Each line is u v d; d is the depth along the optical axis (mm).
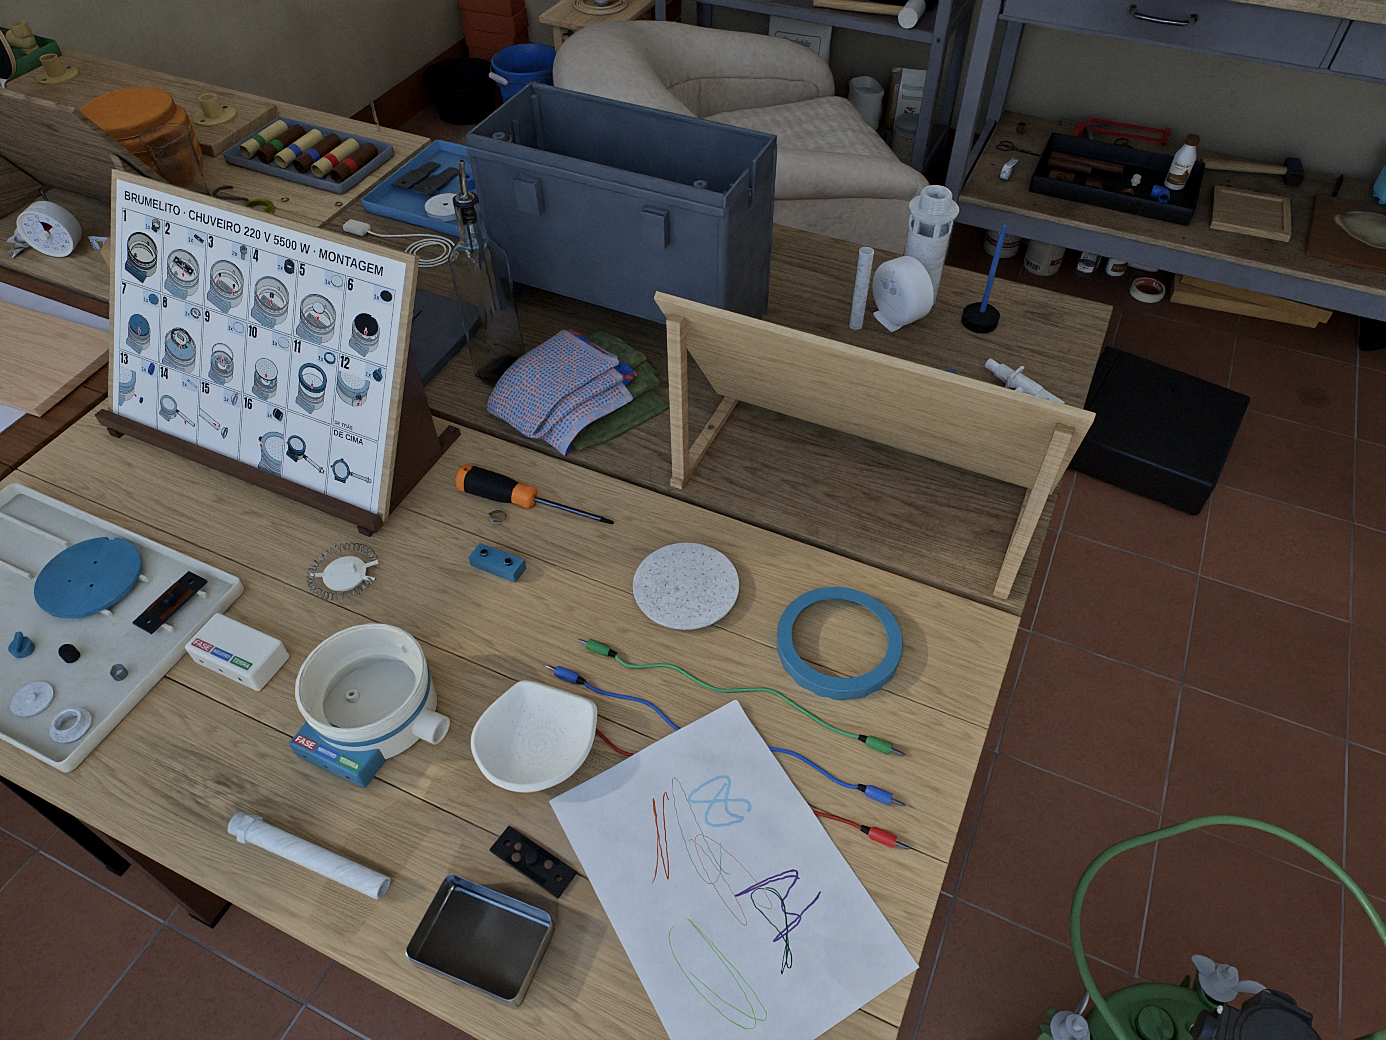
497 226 1303
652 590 1067
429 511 1161
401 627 1051
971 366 1328
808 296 1435
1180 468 2143
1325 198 2588
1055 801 1756
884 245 2312
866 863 878
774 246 1520
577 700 954
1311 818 1732
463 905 855
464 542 1129
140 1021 1528
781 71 2577
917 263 1329
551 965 823
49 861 1698
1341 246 2442
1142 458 2169
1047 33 2803
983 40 2334
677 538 1131
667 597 1060
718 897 858
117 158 1316
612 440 1238
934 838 893
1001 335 1372
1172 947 1589
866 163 2152
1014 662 1950
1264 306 2644
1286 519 2193
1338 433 2374
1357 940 1595
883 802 909
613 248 1242
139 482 1196
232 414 1173
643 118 1270
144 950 1599
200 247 1129
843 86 3173
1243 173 2703
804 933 837
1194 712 1873
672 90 2454
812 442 1235
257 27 2759
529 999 805
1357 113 2615
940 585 1092
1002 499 1167
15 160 1559
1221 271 2487
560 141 1354
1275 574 2091
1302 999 1536
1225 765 1800
